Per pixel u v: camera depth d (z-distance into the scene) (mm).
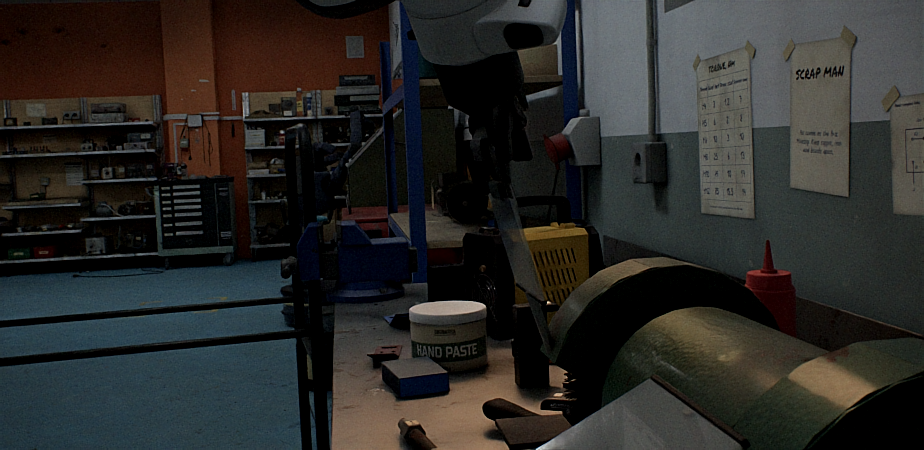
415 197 2276
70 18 9725
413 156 2269
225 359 5122
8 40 9651
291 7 10041
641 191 1925
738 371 459
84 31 9753
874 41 1068
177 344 1885
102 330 6161
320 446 1975
